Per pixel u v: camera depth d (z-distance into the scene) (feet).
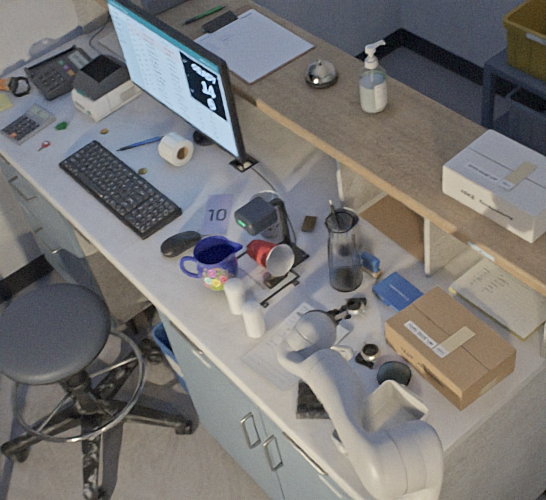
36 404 9.984
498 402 5.839
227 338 6.529
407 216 7.094
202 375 7.707
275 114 7.058
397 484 3.651
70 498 9.102
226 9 8.190
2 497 9.224
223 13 8.150
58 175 8.109
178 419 9.154
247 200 7.518
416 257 6.786
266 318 6.606
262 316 6.394
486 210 5.885
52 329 8.244
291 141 7.968
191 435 9.413
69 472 9.315
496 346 5.838
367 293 6.632
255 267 6.975
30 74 9.113
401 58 13.469
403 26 13.397
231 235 7.258
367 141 6.634
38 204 9.314
